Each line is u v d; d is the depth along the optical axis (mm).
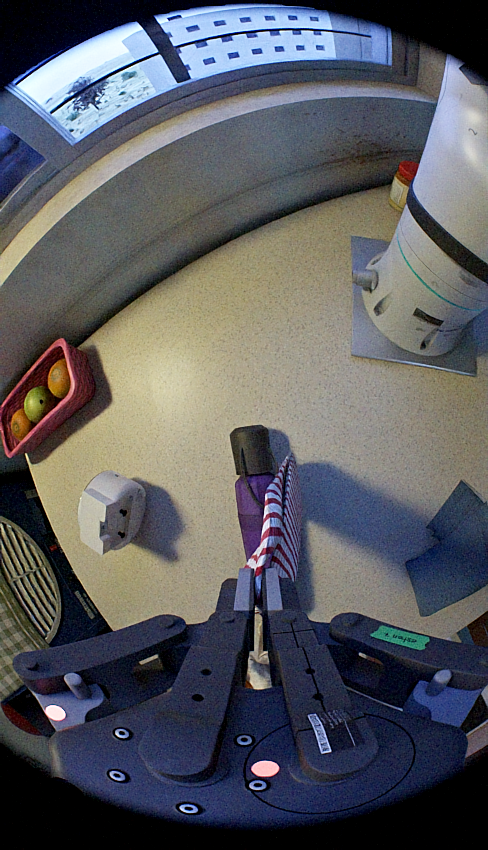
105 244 276
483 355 297
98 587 398
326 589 330
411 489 316
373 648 52
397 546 316
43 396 368
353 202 334
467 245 120
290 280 350
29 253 206
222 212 324
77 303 345
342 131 210
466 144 54
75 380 338
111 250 292
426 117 155
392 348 316
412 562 298
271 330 353
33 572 620
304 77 140
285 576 138
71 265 272
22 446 363
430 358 306
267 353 353
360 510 327
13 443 395
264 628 80
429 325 252
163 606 373
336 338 338
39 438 392
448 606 290
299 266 348
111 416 393
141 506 358
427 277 188
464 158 63
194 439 368
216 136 187
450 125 52
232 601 91
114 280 350
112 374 395
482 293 155
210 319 368
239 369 359
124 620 388
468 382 303
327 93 145
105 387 397
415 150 246
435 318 233
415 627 299
